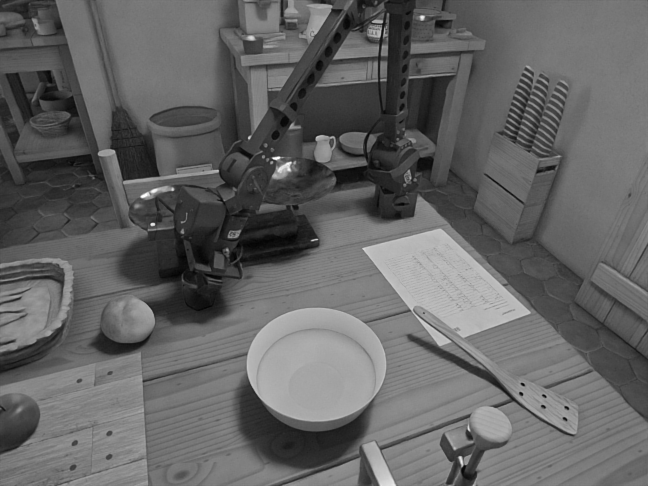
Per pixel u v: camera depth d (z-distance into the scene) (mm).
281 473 597
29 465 590
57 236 2237
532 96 1992
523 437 647
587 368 750
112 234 1009
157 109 2429
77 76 2201
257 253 941
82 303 834
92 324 793
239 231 768
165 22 2204
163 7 2165
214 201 702
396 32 838
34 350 722
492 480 597
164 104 2427
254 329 797
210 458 610
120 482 577
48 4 2236
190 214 693
